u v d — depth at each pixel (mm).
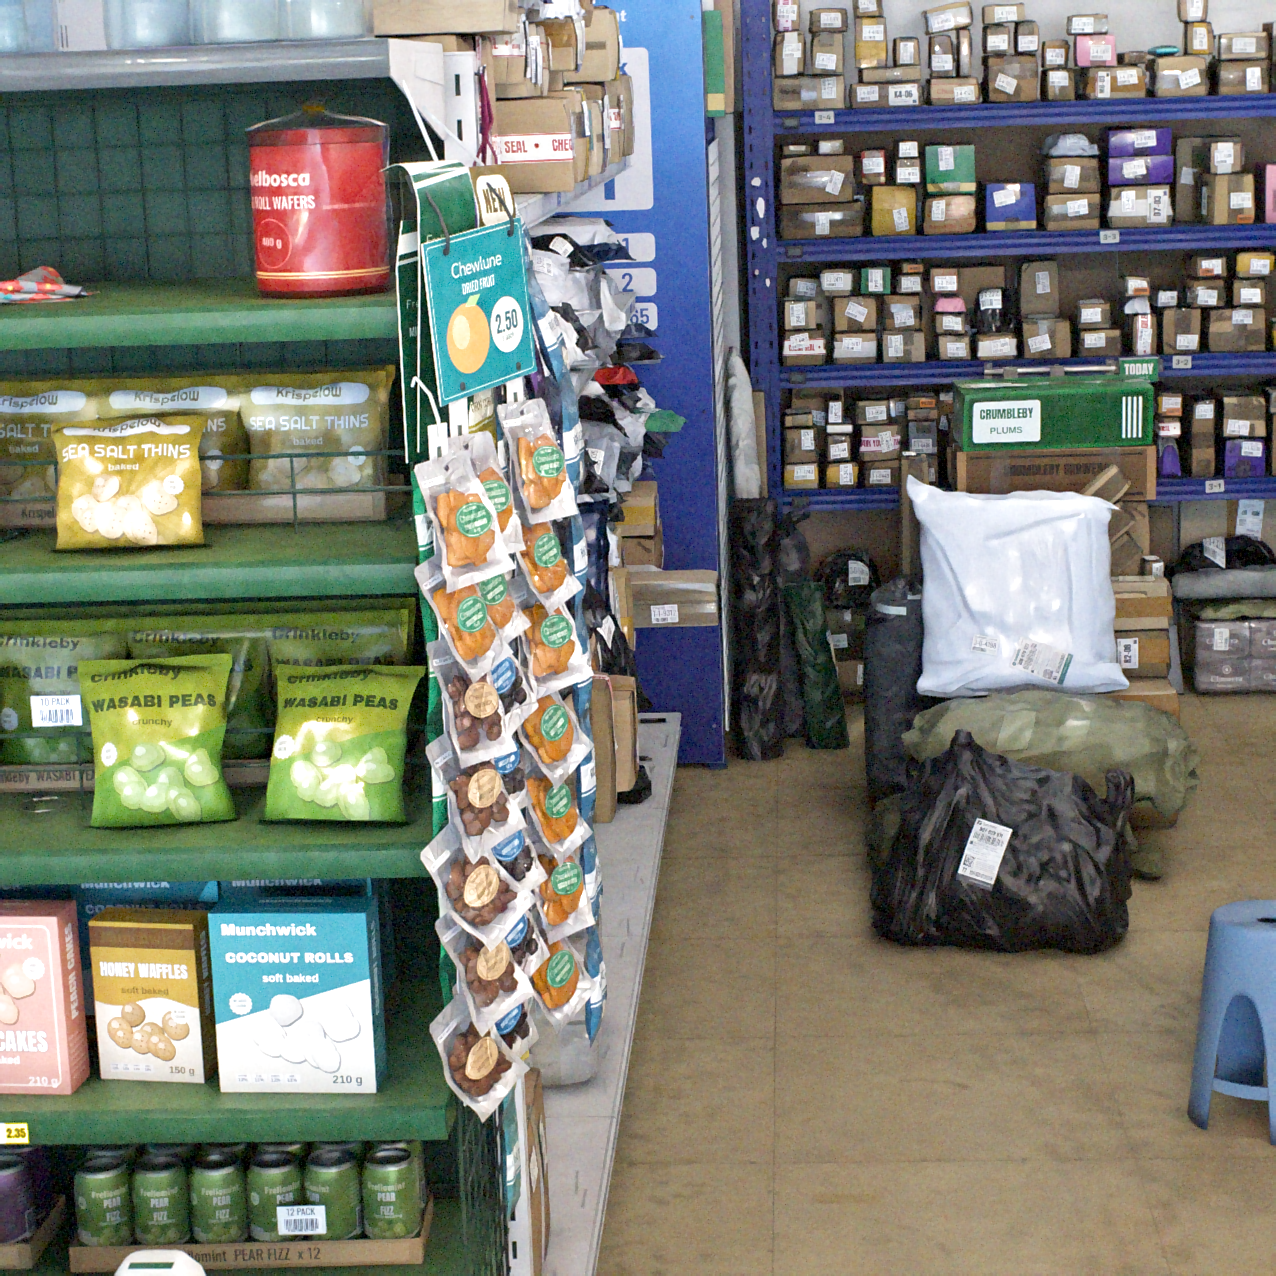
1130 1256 4079
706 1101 4761
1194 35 7299
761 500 7099
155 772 2810
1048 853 5461
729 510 7746
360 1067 2831
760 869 6140
